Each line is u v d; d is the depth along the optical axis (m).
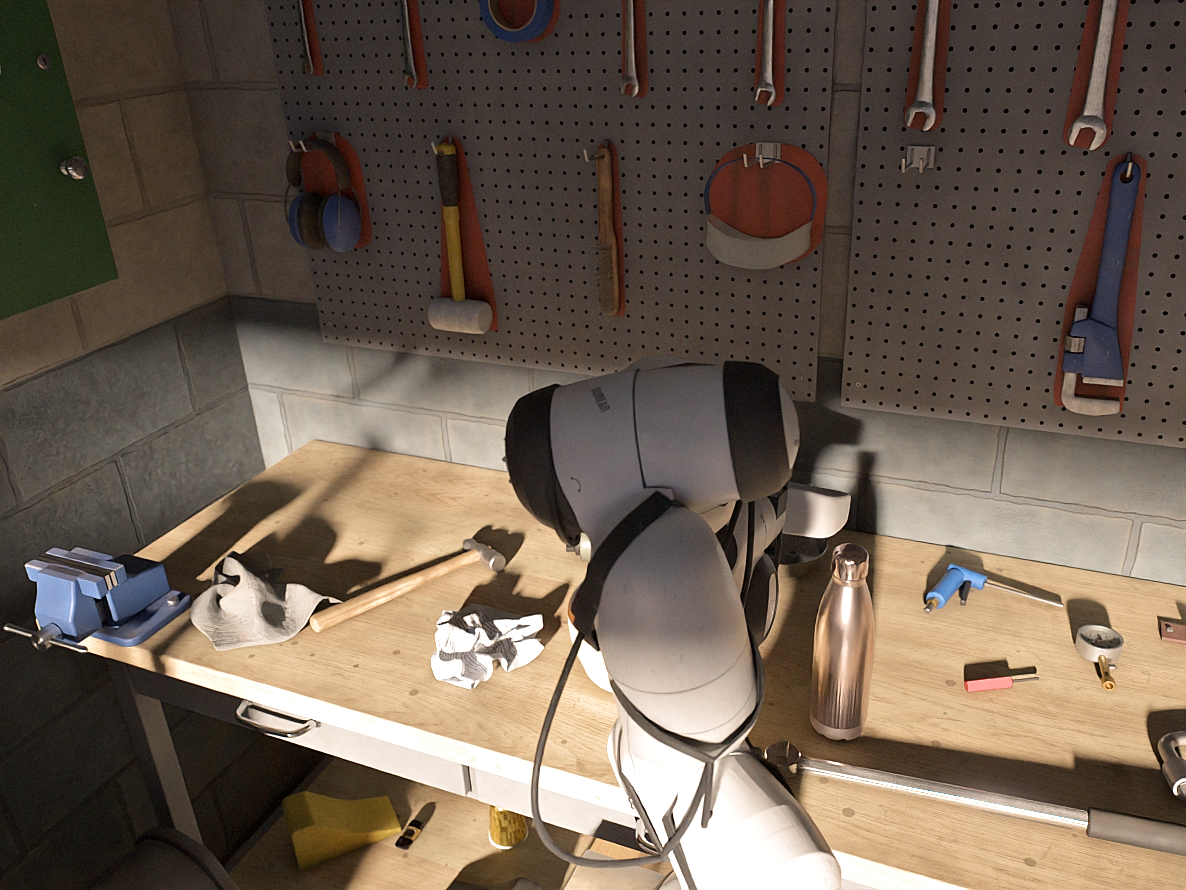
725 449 0.700
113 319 1.797
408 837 1.959
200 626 1.489
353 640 1.473
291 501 1.868
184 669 1.451
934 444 1.569
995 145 1.336
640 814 0.845
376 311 1.877
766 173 1.474
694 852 0.783
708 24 1.420
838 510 1.171
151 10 1.780
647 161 1.541
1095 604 1.468
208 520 1.817
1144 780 1.161
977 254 1.403
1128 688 1.303
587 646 1.292
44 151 1.466
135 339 1.847
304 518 1.808
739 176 1.492
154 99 1.812
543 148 1.602
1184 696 1.284
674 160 1.523
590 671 1.325
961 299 1.437
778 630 1.447
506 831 1.928
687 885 0.798
